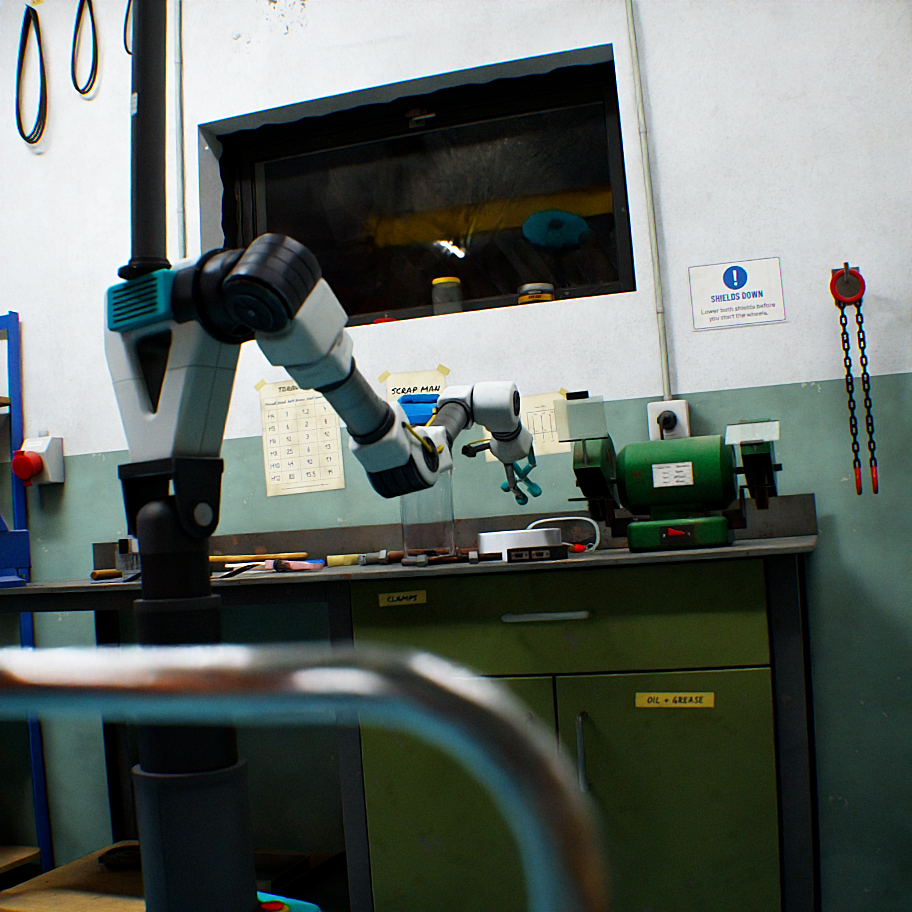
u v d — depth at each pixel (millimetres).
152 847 1506
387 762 1995
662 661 1853
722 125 2500
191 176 2922
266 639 2800
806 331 2429
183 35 2952
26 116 3108
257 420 2830
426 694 373
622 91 2574
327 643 2749
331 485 2760
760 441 1875
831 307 2413
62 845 2976
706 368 2494
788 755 1795
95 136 3026
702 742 1827
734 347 2476
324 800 2737
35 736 2966
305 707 388
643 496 2049
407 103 2867
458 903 1944
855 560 2378
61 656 428
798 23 2452
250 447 2833
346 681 382
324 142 2998
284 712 392
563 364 2595
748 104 2483
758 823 1792
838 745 2372
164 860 1496
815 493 2410
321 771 2742
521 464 2616
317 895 2320
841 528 2390
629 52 2572
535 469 2606
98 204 3011
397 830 1984
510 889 1916
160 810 1499
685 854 1827
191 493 1549
